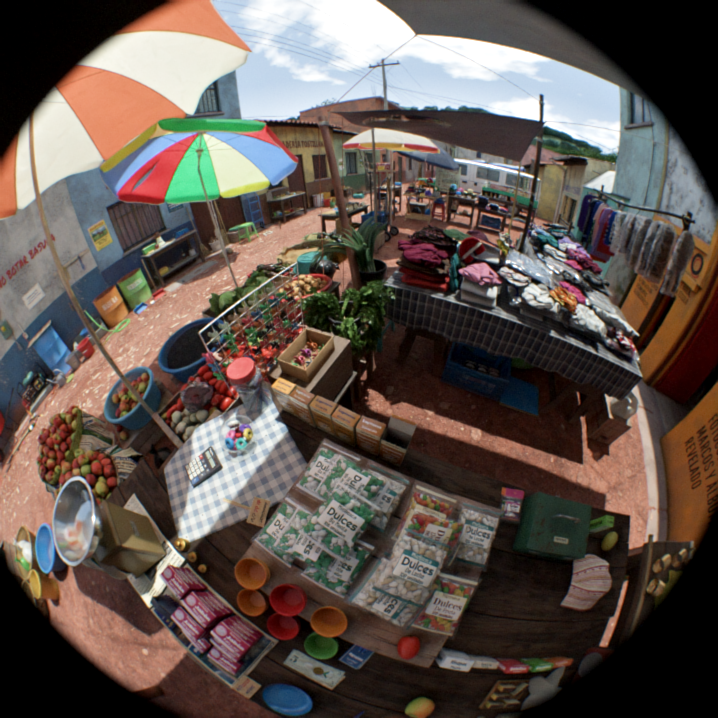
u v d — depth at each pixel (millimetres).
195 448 772
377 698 168
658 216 867
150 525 519
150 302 3236
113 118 540
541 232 1954
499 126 1035
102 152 767
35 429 1401
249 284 1999
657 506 534
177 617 264
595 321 904
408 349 1810
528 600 314
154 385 1483
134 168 1067
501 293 1328
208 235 4723
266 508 621
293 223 5769
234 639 257
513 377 1704
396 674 232
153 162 1198
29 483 835
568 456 1175
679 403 998
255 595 414
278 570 440
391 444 620
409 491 582
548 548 367
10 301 1091
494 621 301
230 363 840
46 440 734
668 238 470
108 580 601
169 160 1324
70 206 1637
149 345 2441
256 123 926
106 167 686
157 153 1137
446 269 1333
